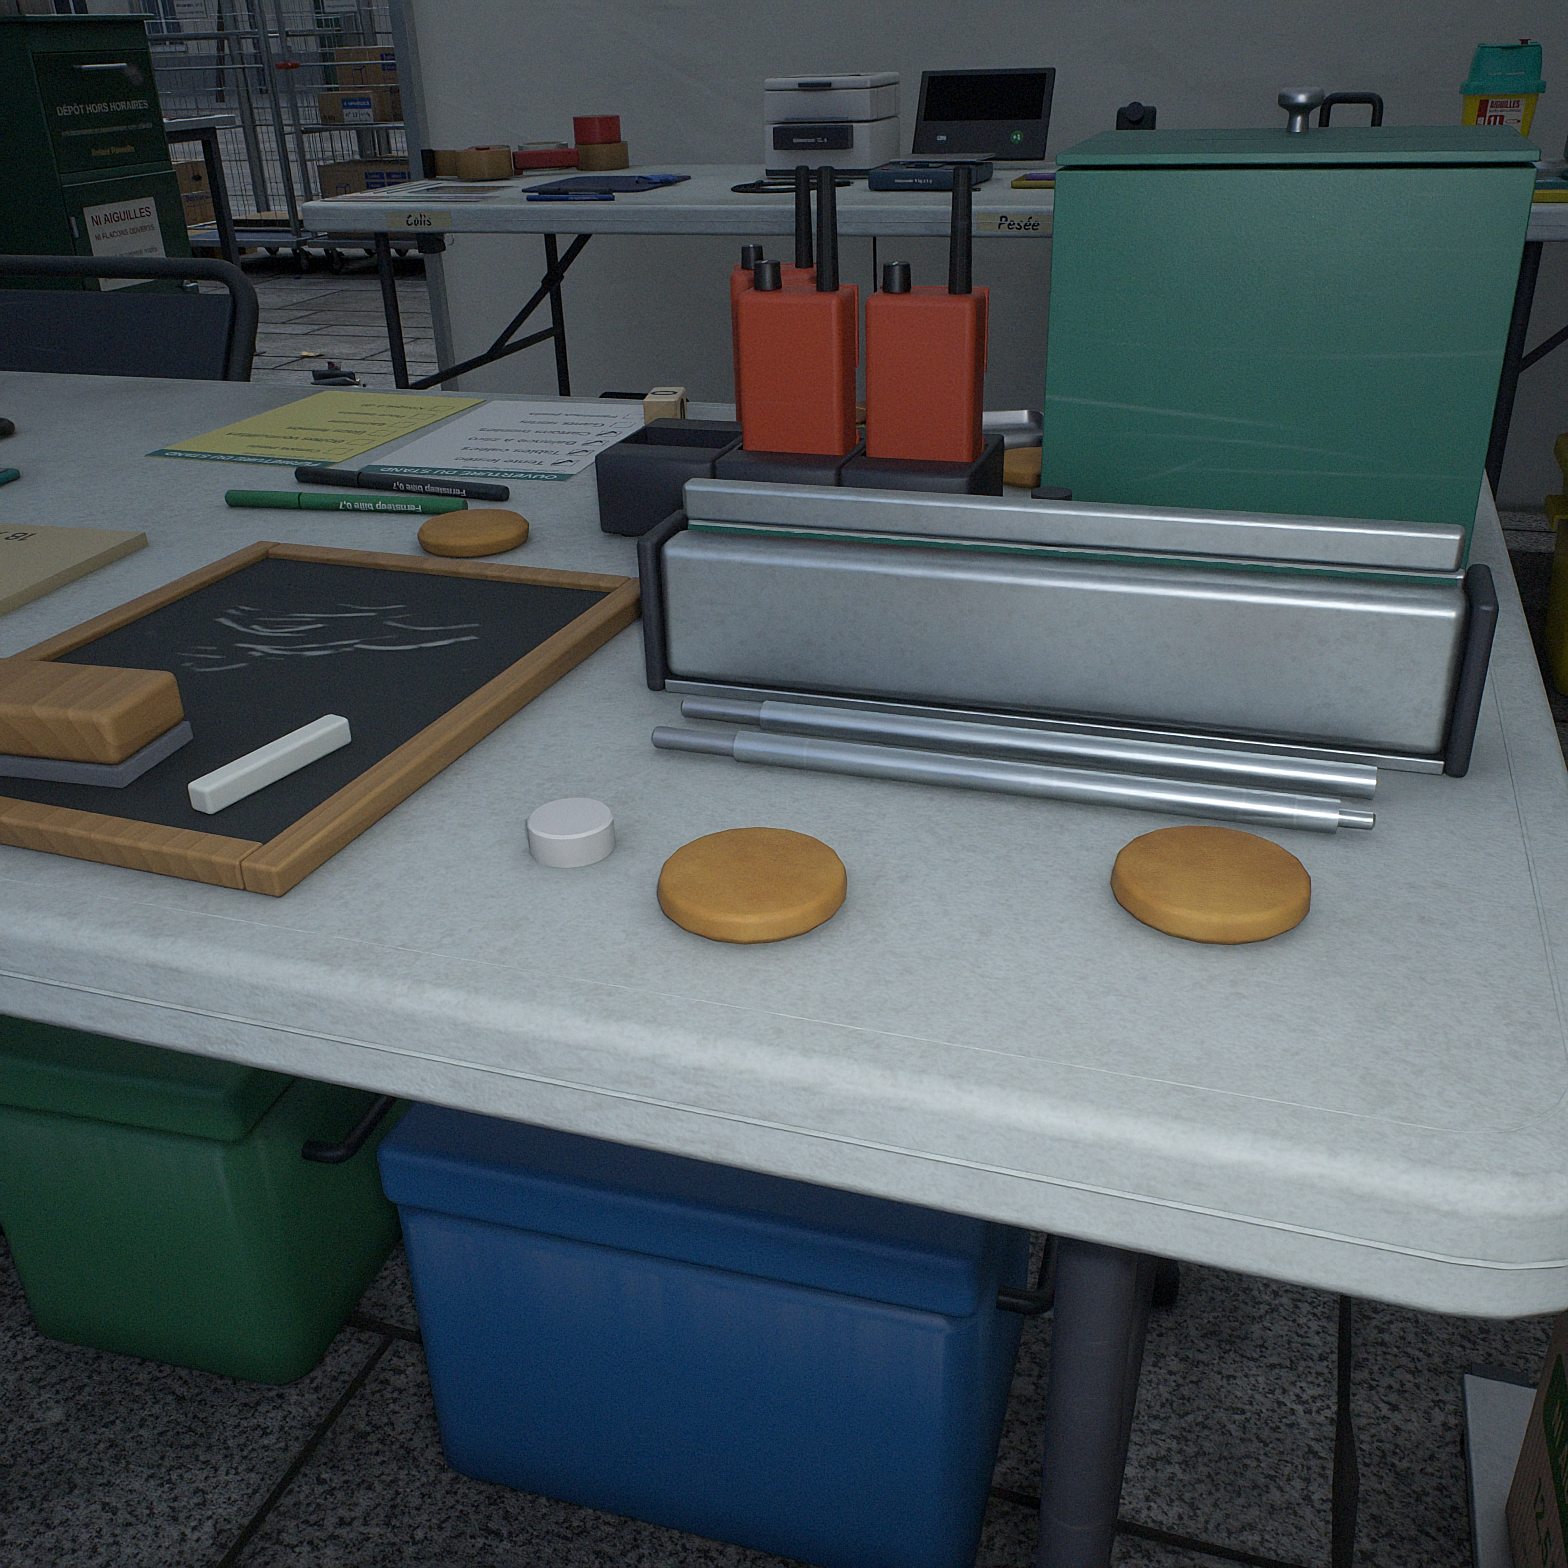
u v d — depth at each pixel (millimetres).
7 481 993
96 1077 1135
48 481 996
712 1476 1074
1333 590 541
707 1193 977
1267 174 659
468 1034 447
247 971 469
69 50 3975
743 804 550
